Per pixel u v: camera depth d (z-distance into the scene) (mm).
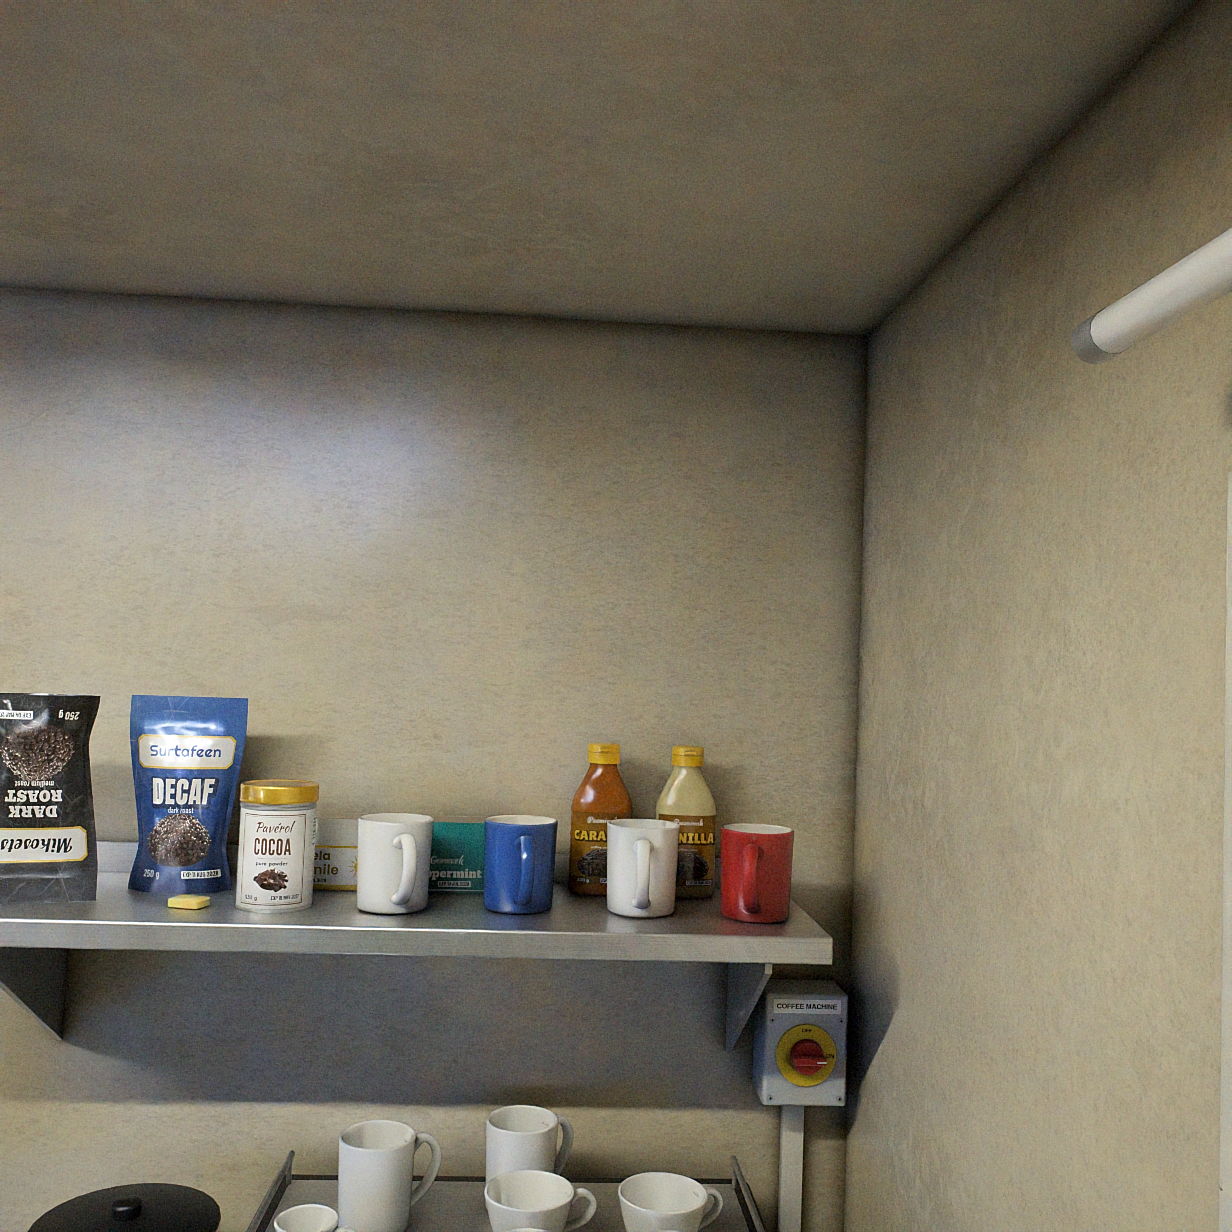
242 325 1413
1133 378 783
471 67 839
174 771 1268
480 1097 1388
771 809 1427
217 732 1290
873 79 835
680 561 1434
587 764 1415
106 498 1393
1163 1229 704
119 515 1393
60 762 1180
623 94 871
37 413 1392
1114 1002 774
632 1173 1395
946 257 1176
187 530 1397
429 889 1308
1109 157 831
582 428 1434
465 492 1421
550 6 758
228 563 1398
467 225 1144
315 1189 1290
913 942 1192
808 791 1431
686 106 885
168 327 1407
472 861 1315
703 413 1445
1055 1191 849
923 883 1168
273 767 1390
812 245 1162
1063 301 897
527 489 1426
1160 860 724
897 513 1307
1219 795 664
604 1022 1402
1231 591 625
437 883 1309
